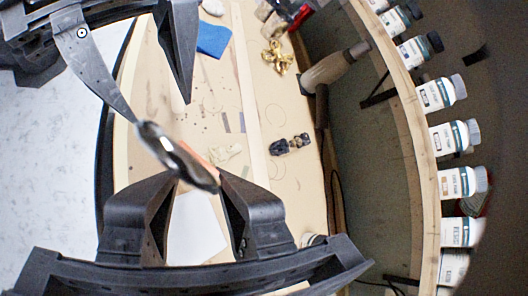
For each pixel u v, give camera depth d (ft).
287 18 1.485
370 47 1.115
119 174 0.730
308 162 1.514
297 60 1.801
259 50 1.501
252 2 1.663
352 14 1.369
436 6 0.662
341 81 1.665
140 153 0.819
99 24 0.211
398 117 1.195
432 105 0.635
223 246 0.933
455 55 0.676
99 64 0.188
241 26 1.437
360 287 1.451
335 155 1.782
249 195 0.277
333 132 1.832
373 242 1.400
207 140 1.061
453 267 0.469
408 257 1.061
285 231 0.240
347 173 1.701
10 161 0.394
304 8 1.509
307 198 1.420
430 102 0.635
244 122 1.240
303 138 1.413
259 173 1.204
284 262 0.196
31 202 0.474
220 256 0.934
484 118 0.577
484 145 0.592
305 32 2.002
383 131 1.331
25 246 0.360
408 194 1.137
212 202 0.994
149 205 0.195
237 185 0.320
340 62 1.268
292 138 1.467
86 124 0.822
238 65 1.308
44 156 0.593
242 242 0.266
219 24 1.309
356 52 1.153
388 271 1.206
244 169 1.161
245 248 0.248
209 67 1.171
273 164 1.300
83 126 0.807
